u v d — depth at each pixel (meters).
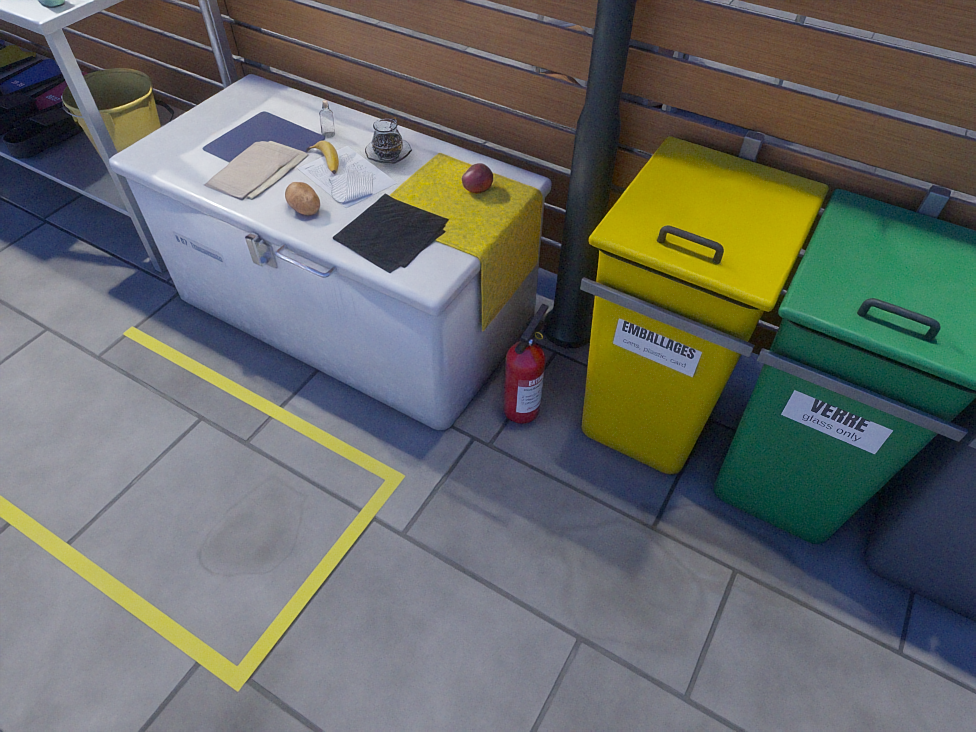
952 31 1.314
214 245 1.993
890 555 1.693
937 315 1.322
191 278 2.221
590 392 1.875
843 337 1.301
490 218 1.802
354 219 1.786
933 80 1.383
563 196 2.067
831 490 1.639
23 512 1.864
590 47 1.711
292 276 1.880
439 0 1.844
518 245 1.877
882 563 1.731
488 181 1.832
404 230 1.763
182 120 2.092
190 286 2.265
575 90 1.812
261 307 2.100
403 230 1.763
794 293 1.356
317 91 2.313
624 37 1.538
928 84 1.392
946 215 1.540
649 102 3.117
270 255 1.851
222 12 2.298
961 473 1.405
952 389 1.273
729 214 1.512
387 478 1.942
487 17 1.803
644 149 1.822
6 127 2.586
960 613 1.706
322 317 1.945
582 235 1.938
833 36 1.423
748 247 1.442
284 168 1.923
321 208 1.828
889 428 1.415
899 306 1.336
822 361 1.385
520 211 1.827
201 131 2.055
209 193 1.864
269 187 1.884
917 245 1.452
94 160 2.490
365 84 2.180
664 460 1.912
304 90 2.342
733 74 1.582
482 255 1.718
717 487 1.891
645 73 1.683
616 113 1.687
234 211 1.817
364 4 1.978
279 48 2.272
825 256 1.427
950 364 1.243
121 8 2.558
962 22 1.297
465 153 1.996
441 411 1.971
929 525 1.549
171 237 2.101
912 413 1.328
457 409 2.039
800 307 1.332
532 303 2.253
